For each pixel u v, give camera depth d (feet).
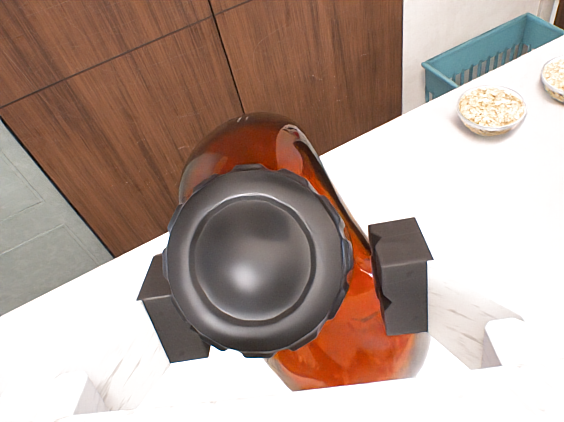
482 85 2.276
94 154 3.397
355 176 2.216
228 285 0.246
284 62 3.599
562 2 4.467
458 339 0.274
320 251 0.242
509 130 2.221
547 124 2.202
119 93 3.175
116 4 2.790
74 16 2.730
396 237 0.296
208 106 3.560
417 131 2.327
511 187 2.016
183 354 0.313
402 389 0.171
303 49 3.596
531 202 1.950
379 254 0.285
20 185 3.366
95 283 2.101
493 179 2.060
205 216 0.254
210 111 3.598
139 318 0.286
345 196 2.152
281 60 3.575
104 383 0.268
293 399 0.176
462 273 0.255
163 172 3.784
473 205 1.994
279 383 1.673
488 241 1.874
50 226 3.719
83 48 2.874
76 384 0.230
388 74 4.163
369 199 2.116
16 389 0.234
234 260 0.245
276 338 0.243
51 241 3.821
